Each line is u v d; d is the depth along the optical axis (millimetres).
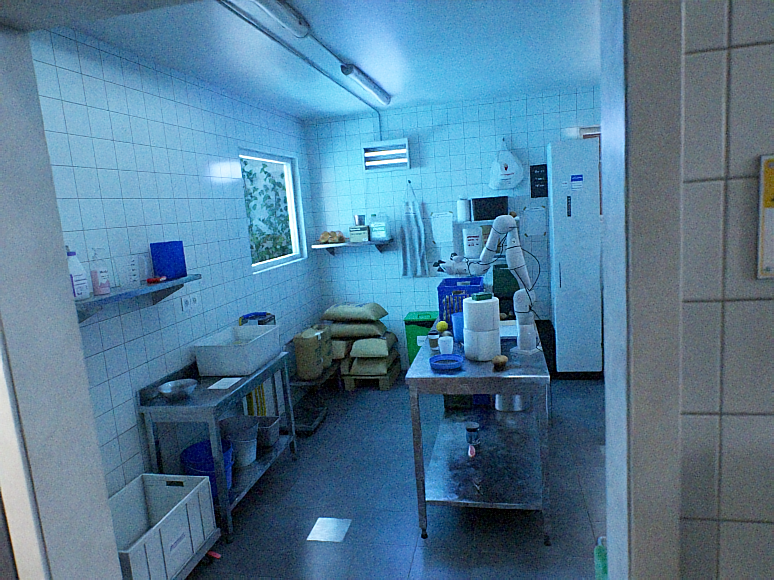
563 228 4662
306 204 5368
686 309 664
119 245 2732
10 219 913
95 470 1074
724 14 603
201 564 2697
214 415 2735
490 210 4822
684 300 663
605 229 789
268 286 4426
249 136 4207
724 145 625
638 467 698
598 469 3314
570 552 2570
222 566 2668
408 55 3362
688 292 660
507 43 3270
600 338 4753
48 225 989
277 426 3636
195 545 2553
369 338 5142
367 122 5274
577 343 4802
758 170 622
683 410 685
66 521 1000
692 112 626
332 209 5500
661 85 618
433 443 3851
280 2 2312
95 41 2629
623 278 683
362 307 5089
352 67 3448
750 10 597
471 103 5038
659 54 613
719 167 630
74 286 2263
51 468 972
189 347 3292
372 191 5380
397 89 4318
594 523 2779
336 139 5368
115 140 2736
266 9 2270
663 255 648
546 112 4914
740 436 676
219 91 3783
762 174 619
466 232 4898
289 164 5147
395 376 5309
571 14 2829
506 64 3784
